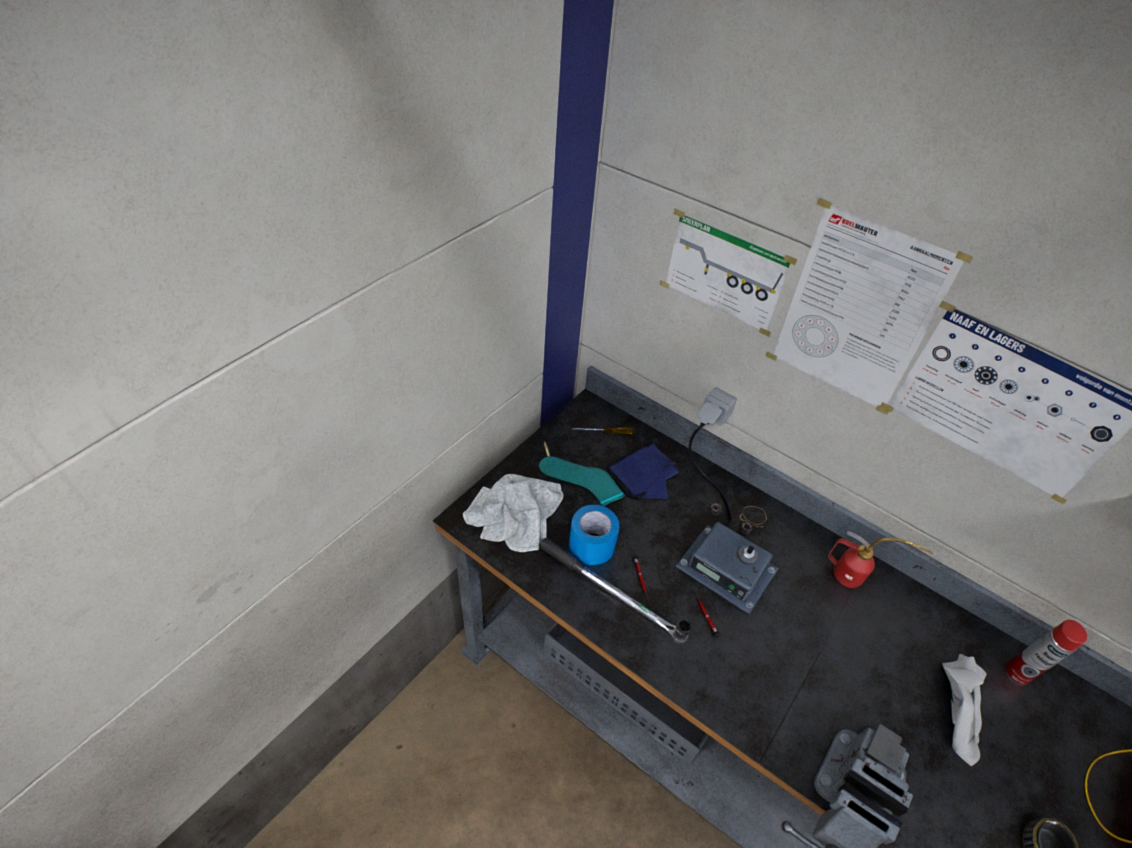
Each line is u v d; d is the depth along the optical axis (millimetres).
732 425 1846
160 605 1158
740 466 1876
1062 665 1515
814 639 1556
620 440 1984
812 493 1762
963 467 1439
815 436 1669
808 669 1501
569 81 1362
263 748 1716
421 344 1416
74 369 826
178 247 866
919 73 1071
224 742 1542
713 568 1606
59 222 724
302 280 1070
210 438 1074
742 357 1680
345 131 990
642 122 1480
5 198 664
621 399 2048
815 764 1348
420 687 2308
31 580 912
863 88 1144
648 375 1942
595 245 1787
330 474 1382
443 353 1498
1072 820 1261
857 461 1626
